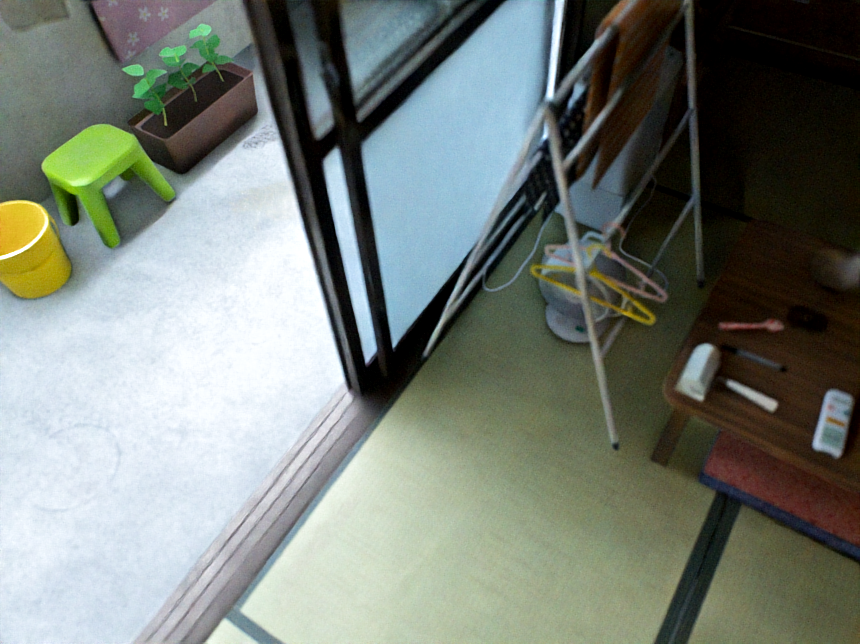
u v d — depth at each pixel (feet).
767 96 8.644
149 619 5.321
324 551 5.561
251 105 8.717
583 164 5.141
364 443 6.104
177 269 7.395
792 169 7.874
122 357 6.757
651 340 6.607
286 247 7.515
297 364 6.620
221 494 5.884
